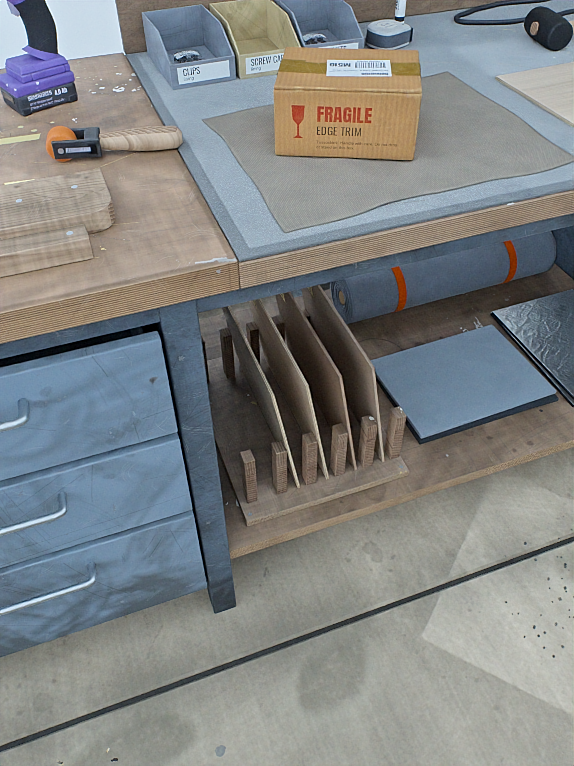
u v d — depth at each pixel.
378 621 1.422
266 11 1.299
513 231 0.982
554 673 1.343
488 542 1.554
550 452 1.499
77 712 1.298
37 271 0.789
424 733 1.266
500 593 1.465
